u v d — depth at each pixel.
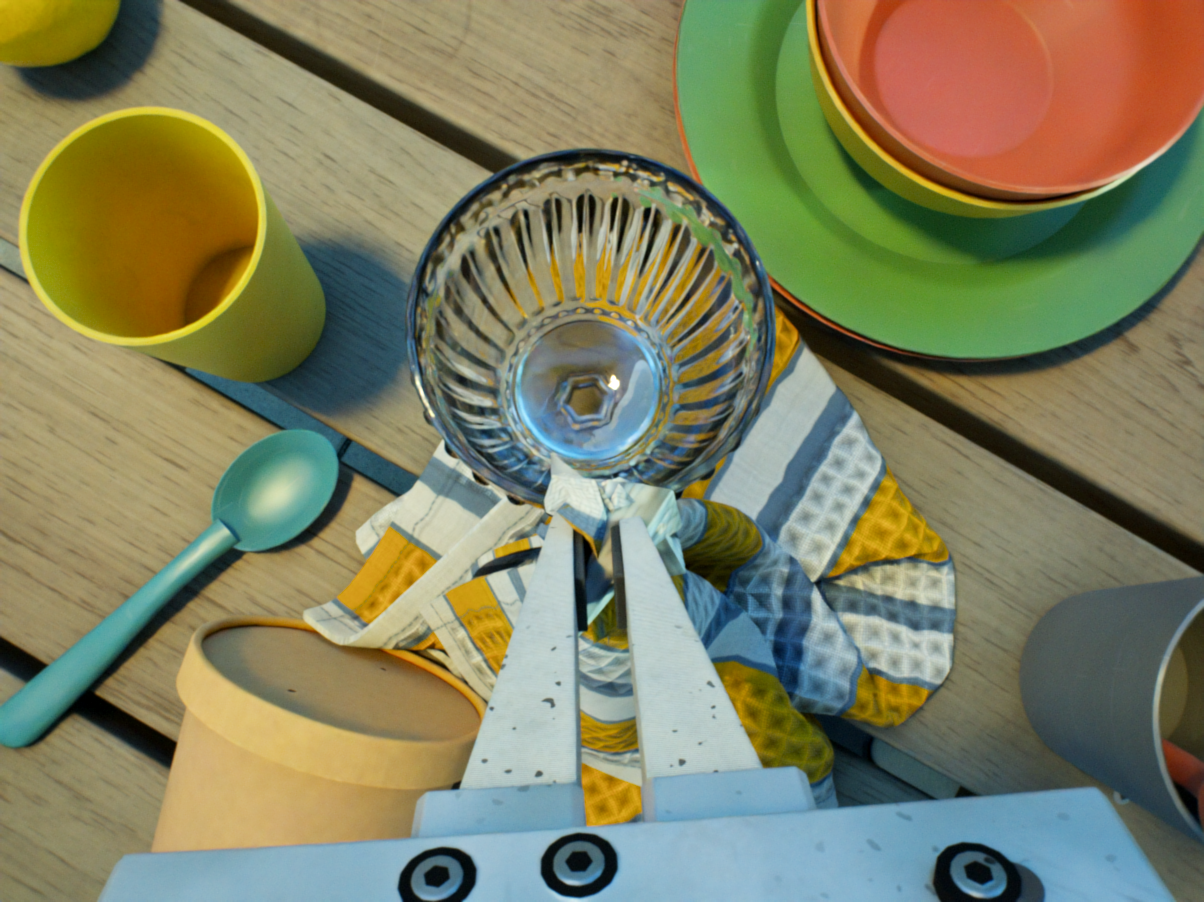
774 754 0.329
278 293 0.300
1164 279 0.360
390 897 0.095
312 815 0.264
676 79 0.362
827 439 0.359
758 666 0.324
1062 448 0.378
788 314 0.386
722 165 0.360
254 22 0.395
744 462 0.360
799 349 0.367
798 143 0.377
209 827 0.267
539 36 0.389
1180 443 0.380
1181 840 0.362
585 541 0.197
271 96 0.381
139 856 0.101
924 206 0.344
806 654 0.334
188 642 0.356
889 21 0.363
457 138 0.398
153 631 0.356
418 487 0.341
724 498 0.353
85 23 0.348
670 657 0.149
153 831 0.348
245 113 0.380
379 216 0.378
